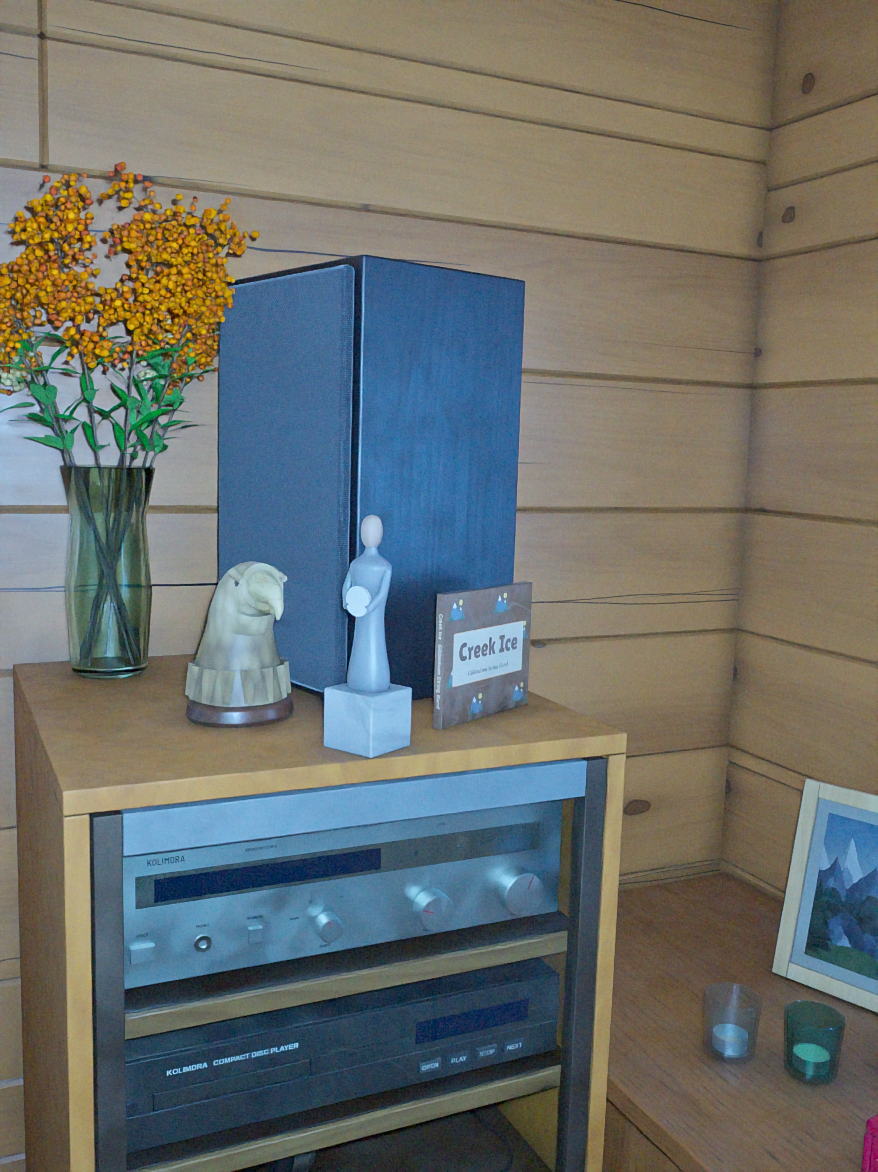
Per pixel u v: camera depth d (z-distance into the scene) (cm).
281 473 109.0
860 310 143.8
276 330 108.1
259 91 126.4
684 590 162.6
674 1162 104.1
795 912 136.2
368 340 99.9
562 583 153.2
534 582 151.2
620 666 159.5
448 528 108.8
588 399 151.0
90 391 106.0
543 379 147.5
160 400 114.1
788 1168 99.9
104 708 103.5
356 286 99.5
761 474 161.8
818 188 149.8
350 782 89.1
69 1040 81.9
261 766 86.8
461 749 93.4
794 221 154.2
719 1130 105.3
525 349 145.8
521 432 147.2
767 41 155.7
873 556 143.1
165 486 127.9
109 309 103.2
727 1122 106.6
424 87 134.8
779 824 160.6
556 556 152.2
